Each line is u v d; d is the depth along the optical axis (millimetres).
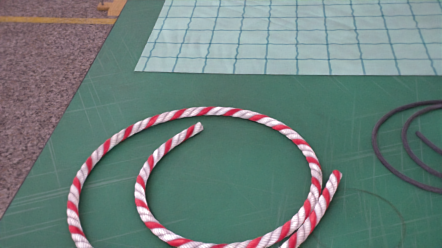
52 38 2307
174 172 446
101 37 2295
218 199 419
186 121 500
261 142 470
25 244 397
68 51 2215
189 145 473
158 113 513
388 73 542
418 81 530
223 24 645
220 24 646
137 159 462
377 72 545
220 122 496
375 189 419
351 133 473
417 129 473
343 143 463
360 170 436
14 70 2117
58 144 484
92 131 496
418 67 547
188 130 477
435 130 471
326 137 471
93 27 2370
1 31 2374
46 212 420
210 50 599
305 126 485
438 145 455
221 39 617
